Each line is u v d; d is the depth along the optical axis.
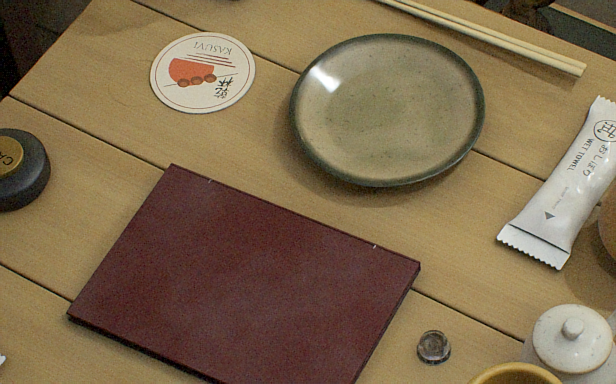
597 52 1.719
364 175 1.311
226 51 1.417
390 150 1.333
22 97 1.405
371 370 1.227
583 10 2.339
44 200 1.340
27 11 1.814
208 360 1.228
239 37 1.427
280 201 1.323
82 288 1.287
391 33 1.390
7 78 1.873
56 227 1.323
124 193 1.338
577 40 1.730
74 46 1.434
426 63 1.378
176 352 1.234
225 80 1.398
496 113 1.360
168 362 1.240
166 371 1.239
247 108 1.381
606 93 1.364
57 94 1.404
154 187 1.324
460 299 1.258
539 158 1.330
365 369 1.228
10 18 1.789
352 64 1.383
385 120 1.351
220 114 1.379
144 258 1.285
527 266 1.271
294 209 1.317
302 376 1.214
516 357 1.225
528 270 1.269
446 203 1.311
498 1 1.769
